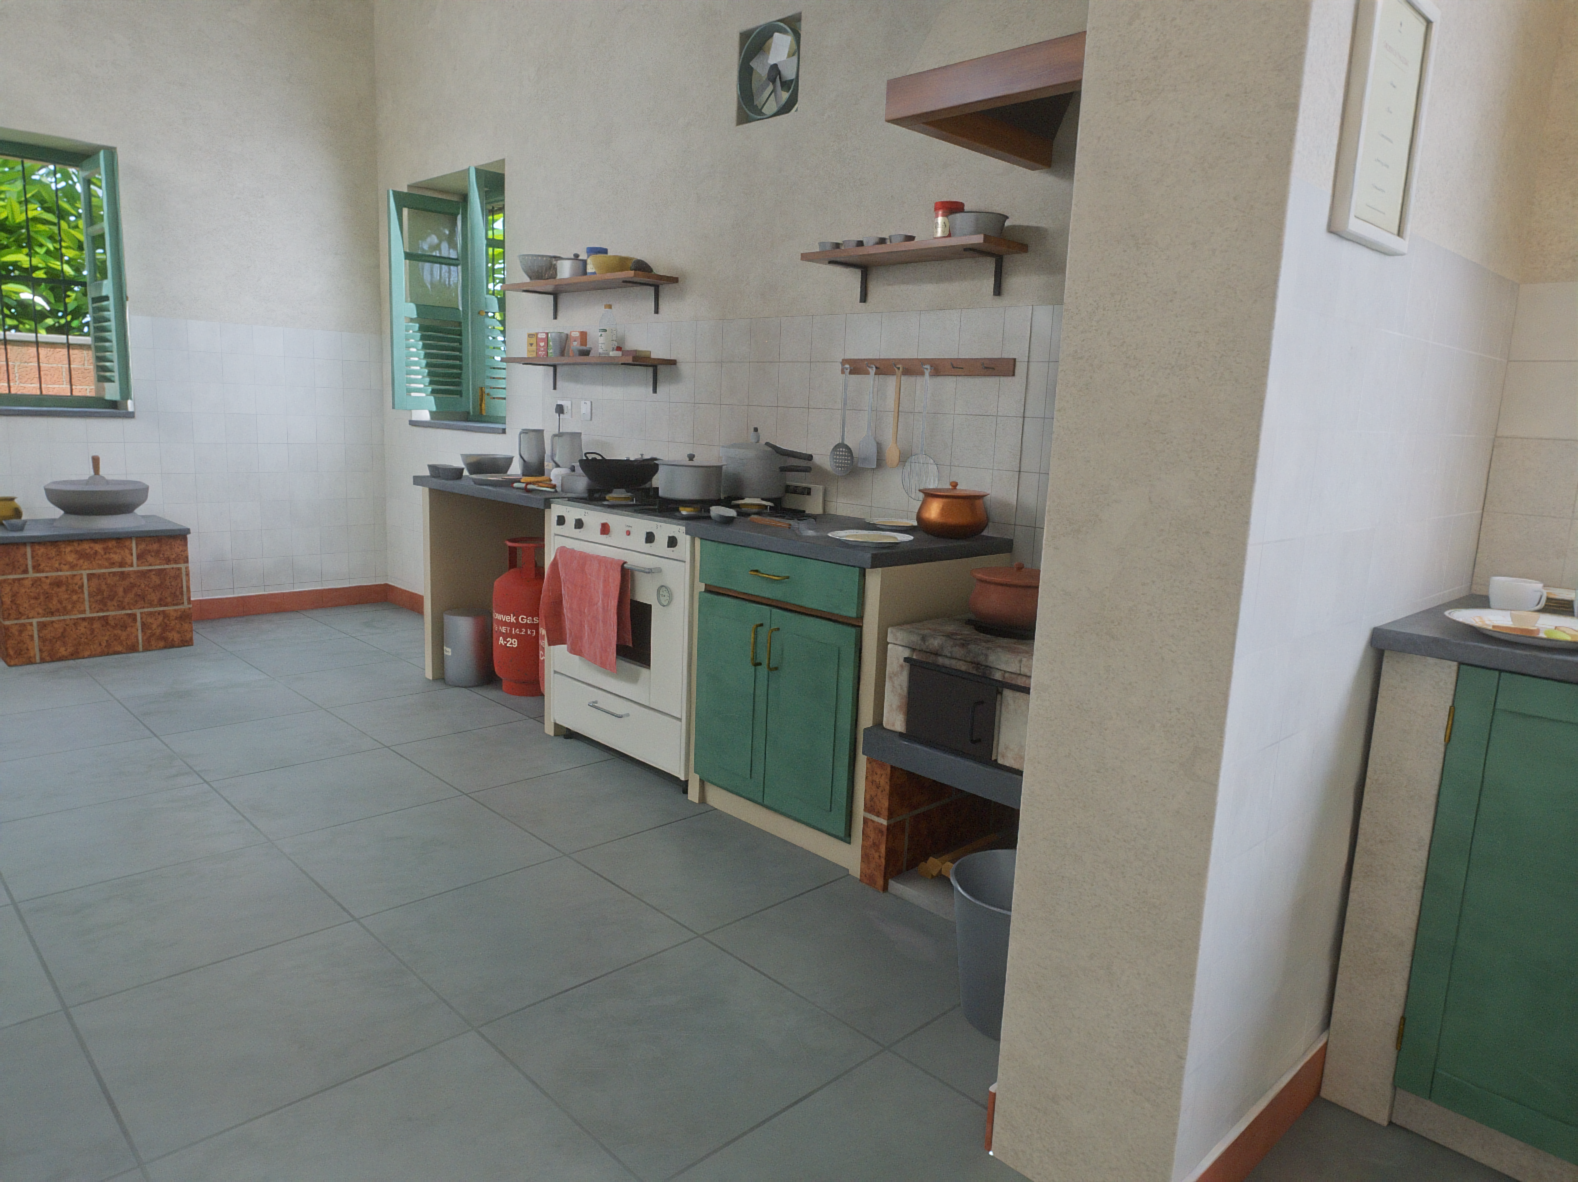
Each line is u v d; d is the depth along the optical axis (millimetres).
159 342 5057
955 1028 2077
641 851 2833
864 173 3228
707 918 2479
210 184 5103
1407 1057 1789
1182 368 1376
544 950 2305
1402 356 1644
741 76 3587
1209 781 1401
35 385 11164
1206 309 1346
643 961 2277
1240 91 1292
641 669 3309
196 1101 1774
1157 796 1457
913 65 2362
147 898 2461
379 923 2391
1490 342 1985
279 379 5459
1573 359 2015
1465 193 1739
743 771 2976
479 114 4831
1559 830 1609
